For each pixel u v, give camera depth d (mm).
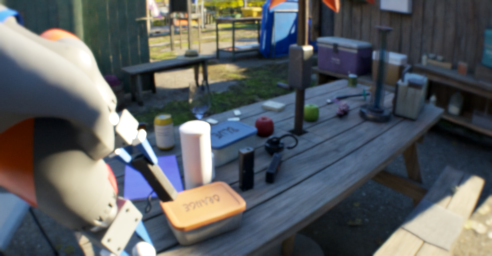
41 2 2975
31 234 1653
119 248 395
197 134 751
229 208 709
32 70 200
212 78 5093
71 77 251
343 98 1665
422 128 1275
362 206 1976
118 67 4169
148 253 463
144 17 4064
